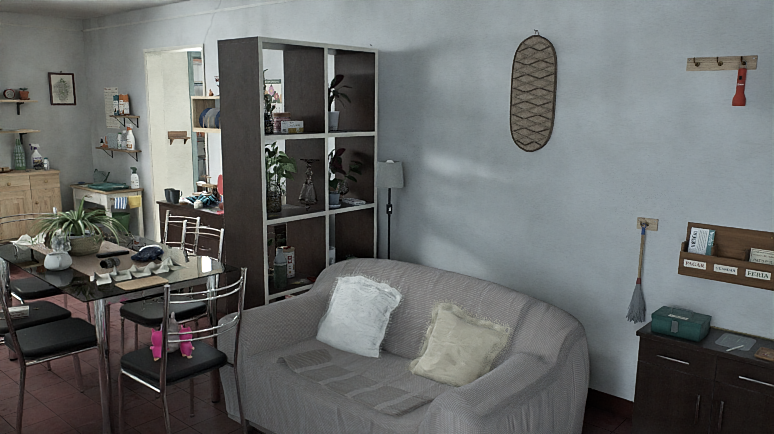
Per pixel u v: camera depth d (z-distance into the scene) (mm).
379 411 2427
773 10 2672
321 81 3697
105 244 3853
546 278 3550
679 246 3053
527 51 3424
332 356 2965
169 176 6435
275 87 4868
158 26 5854
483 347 2642
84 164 7064
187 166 6573
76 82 6885
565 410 2533
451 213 3925
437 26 3808
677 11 2919
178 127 6438
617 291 3287
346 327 3052
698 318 2835
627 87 3115
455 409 2129
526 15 3418
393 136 4153
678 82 2957
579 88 3277
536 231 3552
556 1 3296
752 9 2722
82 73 6919
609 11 3123
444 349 2699
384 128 4195
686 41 2911
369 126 4079
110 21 6437
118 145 6493
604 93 3194
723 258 2852
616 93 3154
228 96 3535
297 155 3925
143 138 6312
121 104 6311
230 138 3575
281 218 3573
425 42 3882
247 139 3472
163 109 6269
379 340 2985
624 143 3161
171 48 5738
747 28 2744
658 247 3119
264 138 3411
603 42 3163
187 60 6415
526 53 3430
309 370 2774
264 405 2870
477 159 3746
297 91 3846
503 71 3555
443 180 3932
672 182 3035
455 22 3721
